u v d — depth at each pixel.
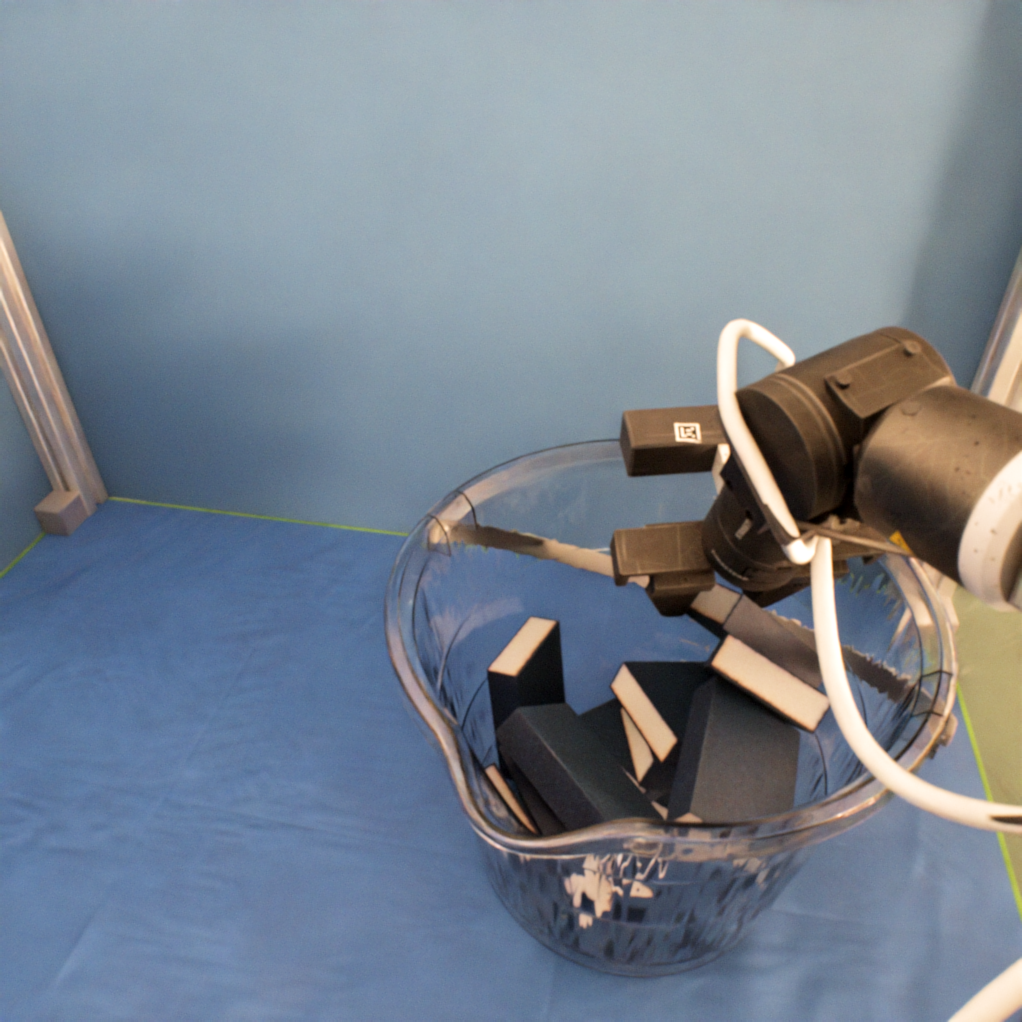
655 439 0.429
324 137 0.648
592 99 0.593
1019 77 0.529
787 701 0.458
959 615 1.918
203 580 0.840
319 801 0.630
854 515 0.297
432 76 0.604
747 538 0.370
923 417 0.253
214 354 0.803
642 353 0.714
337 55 0.607
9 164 0.714
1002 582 0.231
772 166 0.597
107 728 0.685
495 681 0.544
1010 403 0.641
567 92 0.593
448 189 0.656
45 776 0.645
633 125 0.599
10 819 0.612
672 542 0.427
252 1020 0.499
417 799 0.631
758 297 0.662
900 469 0.253
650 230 0.645
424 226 0.680
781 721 0.507
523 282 0.694
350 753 0.666
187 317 0.781
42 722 0.689
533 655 0.554
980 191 0.578
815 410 0.280
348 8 0.585
